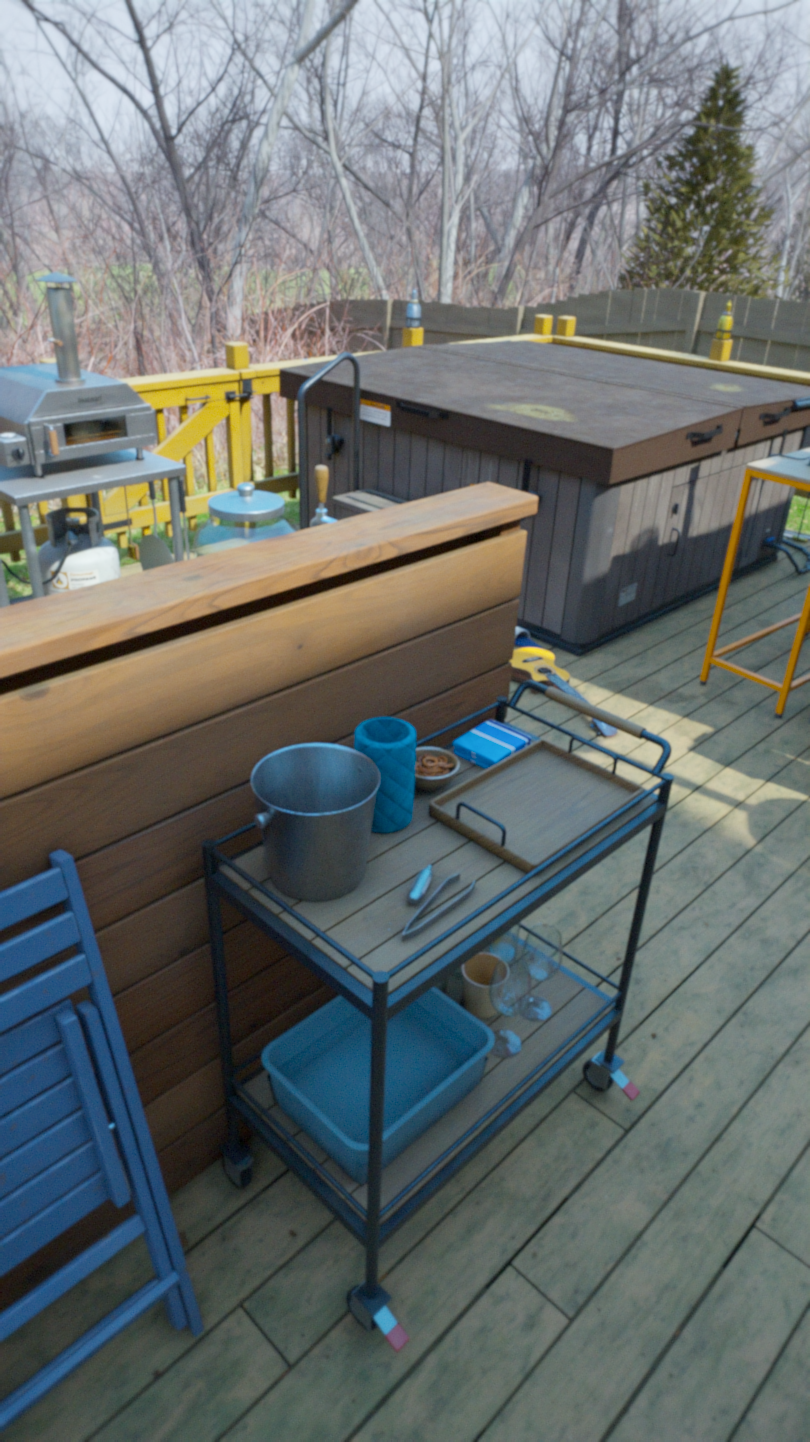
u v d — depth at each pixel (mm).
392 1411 1540
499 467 4026
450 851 1548
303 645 1509
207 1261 1741
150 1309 1663
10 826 1243
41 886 1266
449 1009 1797
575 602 3976
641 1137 2008
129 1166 1462
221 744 1462
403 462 4418
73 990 1330
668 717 3640
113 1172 1438
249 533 5260
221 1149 1827
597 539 3823
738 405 4177
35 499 3111
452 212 14827
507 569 1835
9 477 3246
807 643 4308
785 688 3598
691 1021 2297
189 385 4588
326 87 13090
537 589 4103
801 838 2980
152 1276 1714
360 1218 1548
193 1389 1556
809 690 3892
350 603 1551
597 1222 1838
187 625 1419
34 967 1363
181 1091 1718
